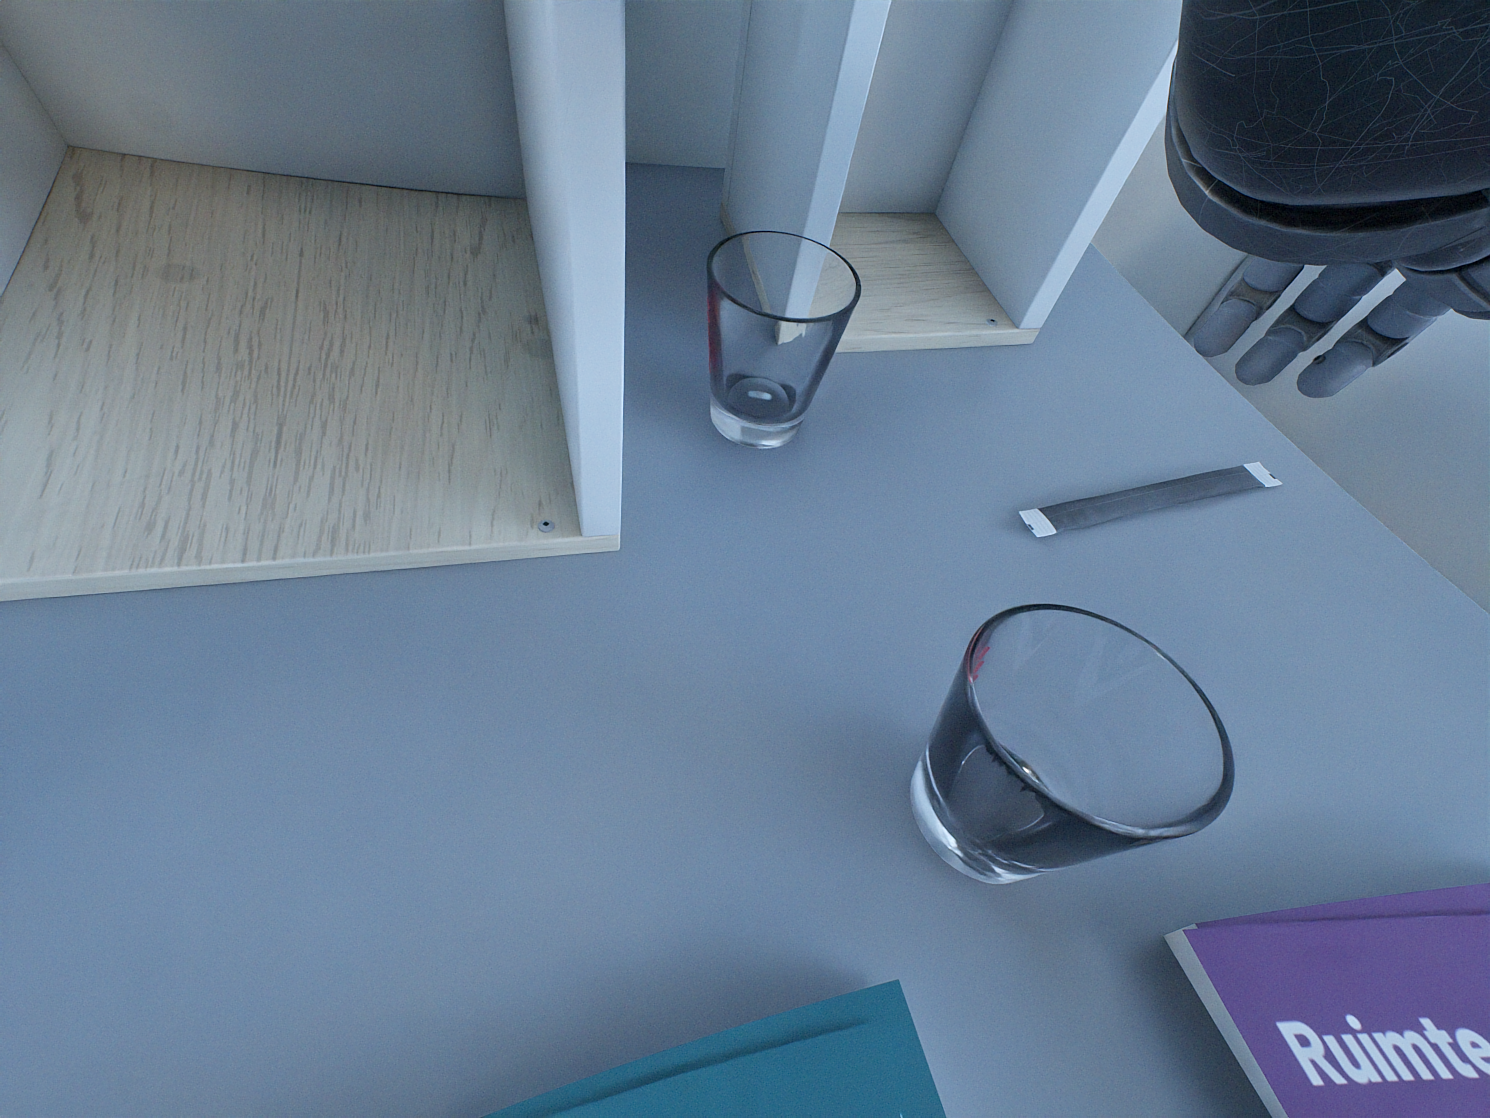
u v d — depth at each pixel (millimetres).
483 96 311
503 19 295
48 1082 147
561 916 169
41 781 175
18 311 249
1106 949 184
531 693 201
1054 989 176
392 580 217
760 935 173
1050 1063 168
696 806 188
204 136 306
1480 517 453
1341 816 216
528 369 272
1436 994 178
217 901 164
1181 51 112
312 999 156
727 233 368
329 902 166
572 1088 142
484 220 327
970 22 334
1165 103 275
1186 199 146
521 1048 155
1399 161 107
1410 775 228
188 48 287
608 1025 159
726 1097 144
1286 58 102
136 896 164
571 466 240
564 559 231
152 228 284
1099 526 276
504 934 166
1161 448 310
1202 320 591
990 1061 166
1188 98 114
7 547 199
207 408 236
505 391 263
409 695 196
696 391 292
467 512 226
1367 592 273
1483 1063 172
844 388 307
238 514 214
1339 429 510
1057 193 310
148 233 282
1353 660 252
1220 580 267
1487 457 449
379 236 306
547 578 225
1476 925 190
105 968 157
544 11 135
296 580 213
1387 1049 170
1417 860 212
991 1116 161
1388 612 268
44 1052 149
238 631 201
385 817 177
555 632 214
